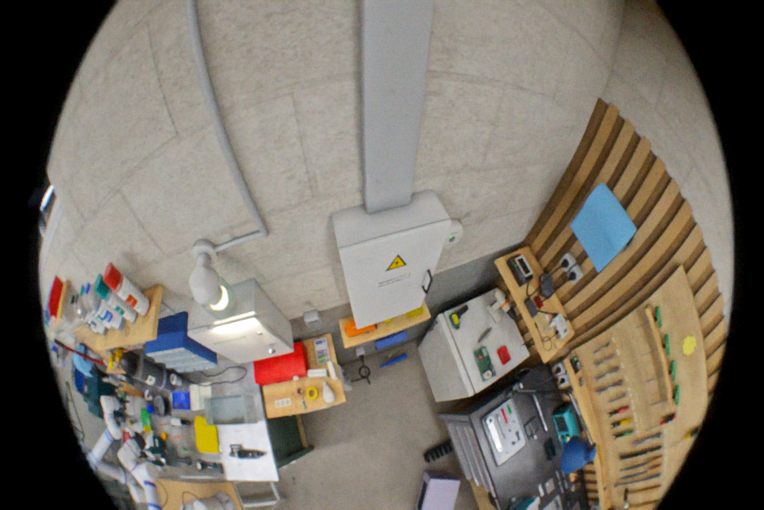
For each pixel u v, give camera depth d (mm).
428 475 1246
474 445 967
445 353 1305
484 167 615
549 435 798
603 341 627
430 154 518
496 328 1266
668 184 244
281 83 285
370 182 473
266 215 478
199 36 143
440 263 985
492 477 723
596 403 616
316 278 738
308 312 884
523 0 226
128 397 585
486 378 1076
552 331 862
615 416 464
